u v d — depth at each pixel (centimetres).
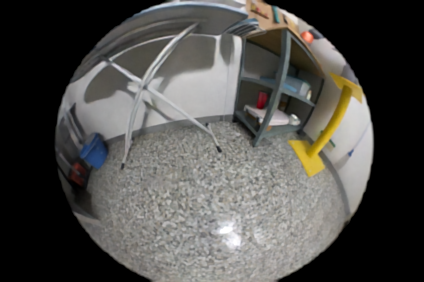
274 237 19.5
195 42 30.9
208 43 33.4
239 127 86.1
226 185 45.5
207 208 35.9
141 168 48.0
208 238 23.7
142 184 40.2
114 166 43.7
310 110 63.5
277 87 32.8
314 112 58.6
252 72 58.6
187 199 38.6
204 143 68.2
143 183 40.8
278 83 31.0
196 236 24.1
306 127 76.1
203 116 82.9
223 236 24.7
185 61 41.7
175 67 43.0
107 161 44.8
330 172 40.6
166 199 37.0
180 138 71.3
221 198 40.0
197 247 19.2
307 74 43.4
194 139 71.0
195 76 53.2
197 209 35.1
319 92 40.4
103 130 46.5
